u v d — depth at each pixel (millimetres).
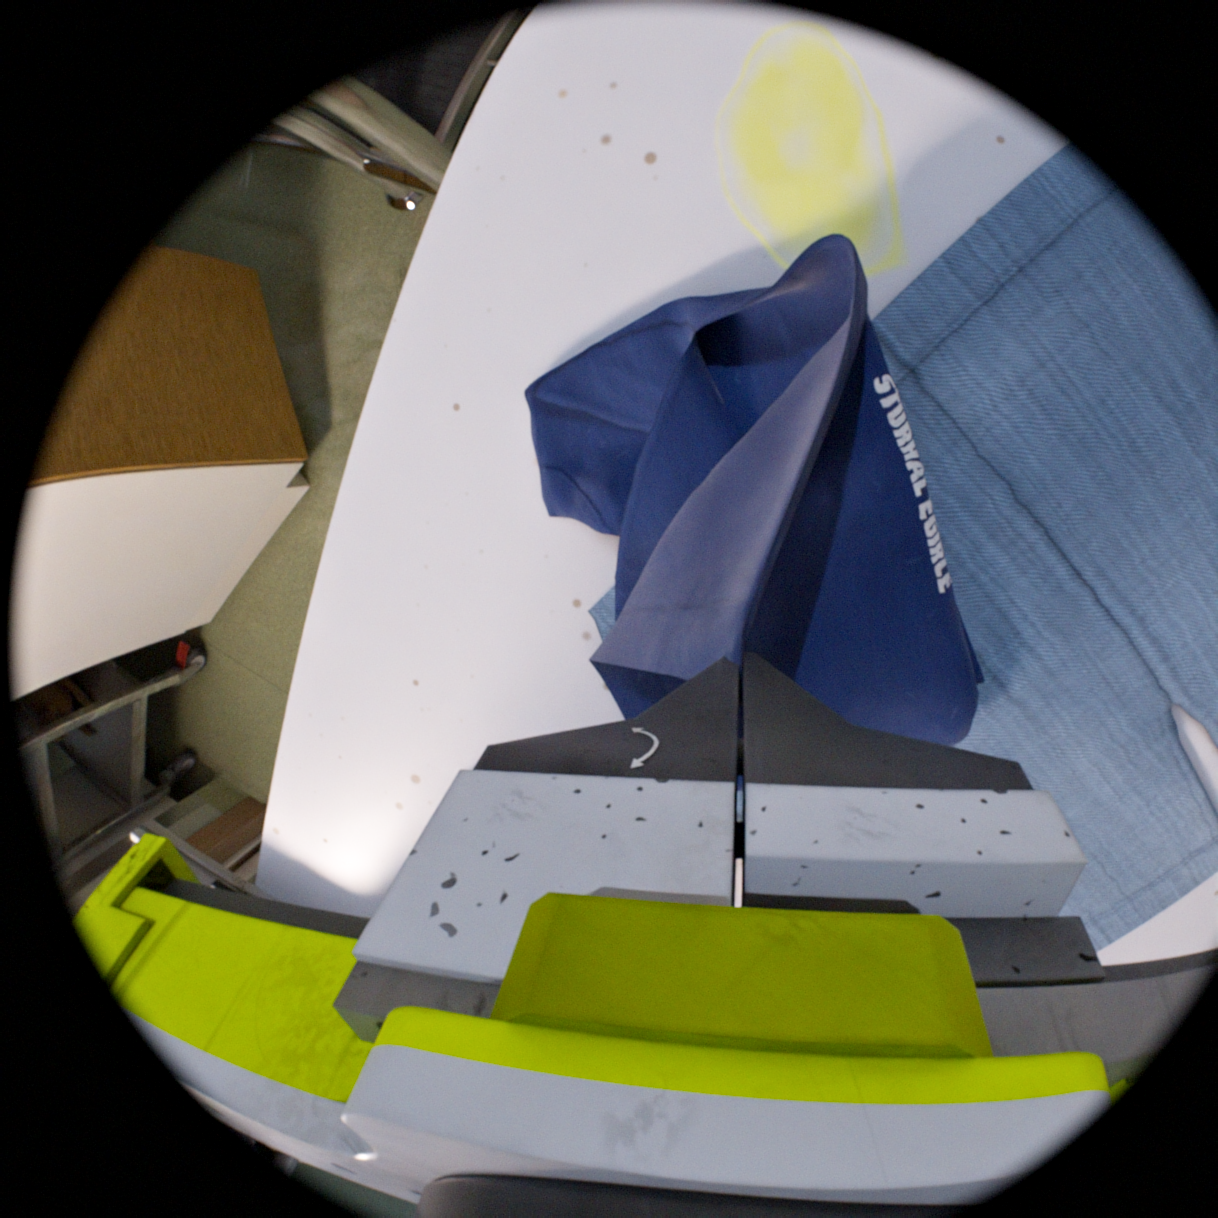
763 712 93
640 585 215
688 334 207
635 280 213
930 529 209
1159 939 257
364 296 1042
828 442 210
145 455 739
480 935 54
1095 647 218
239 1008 57
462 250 220
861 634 224
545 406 231
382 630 281
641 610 202
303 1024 56
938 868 58
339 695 298
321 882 348
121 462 699
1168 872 243
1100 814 241
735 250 204
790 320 205
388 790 312
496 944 53
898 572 215
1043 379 196
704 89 187
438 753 298
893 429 204
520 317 225
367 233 1003
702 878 58
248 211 1021
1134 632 213
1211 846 234
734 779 74
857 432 207
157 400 763
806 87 180
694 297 200
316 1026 56
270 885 360
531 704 278
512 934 54
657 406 220
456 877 60
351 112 520
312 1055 53
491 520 253
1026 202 177
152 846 77
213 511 980
